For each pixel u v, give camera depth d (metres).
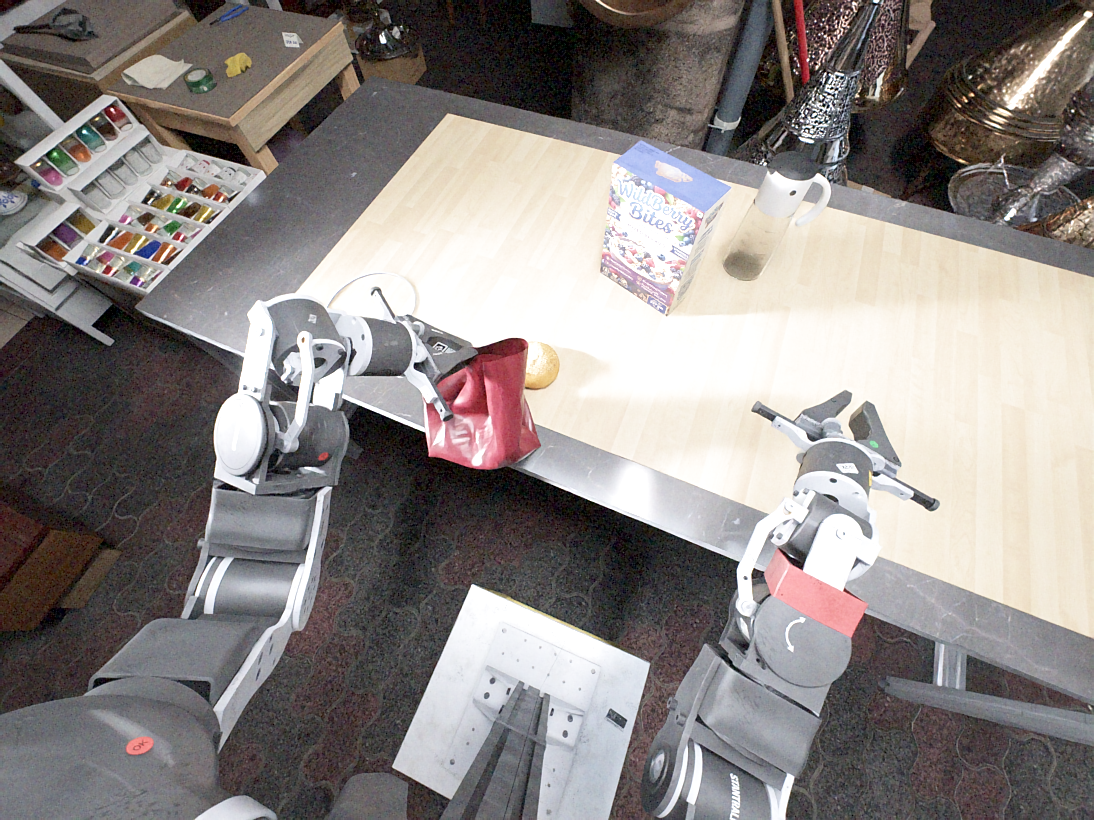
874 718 1.117
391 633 1.236
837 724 1.114
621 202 0.584
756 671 0.299
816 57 1.532
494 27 2.660
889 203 0.784
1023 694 1.126
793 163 0.552
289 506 0.335
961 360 0.638
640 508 0.560
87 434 1.535
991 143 1.532
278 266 0.758
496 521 1.364
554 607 1.254
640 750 1.103
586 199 0.805
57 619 1.272
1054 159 1.284
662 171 0.536
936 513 0.544
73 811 0.143
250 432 0.317
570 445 0.600
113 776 0.157
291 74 1.343
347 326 0.391
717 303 0.694
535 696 0.690
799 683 0.290
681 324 0.679
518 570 1.302
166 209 1.322
